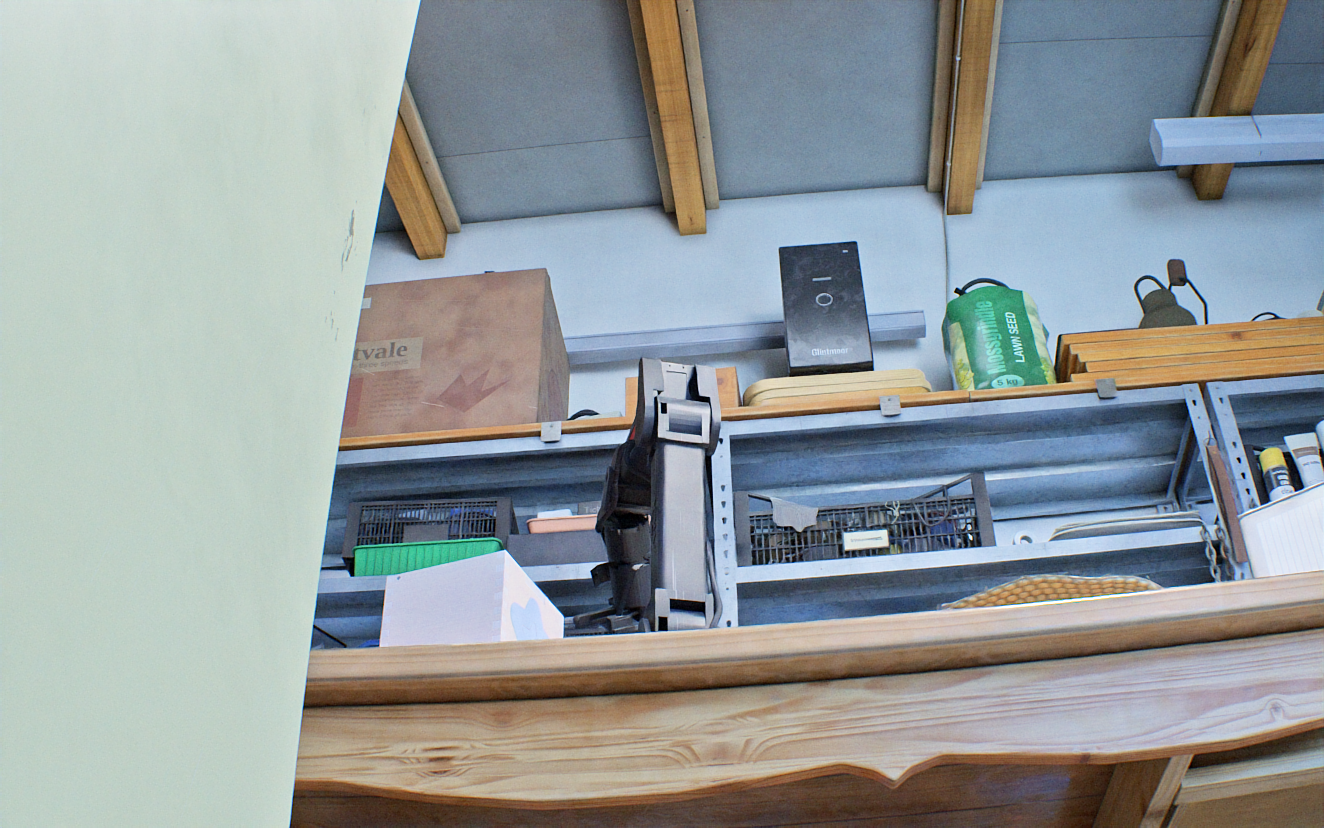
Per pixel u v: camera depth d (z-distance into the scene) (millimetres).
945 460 3049
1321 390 2849
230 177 375
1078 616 1189
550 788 1184
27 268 258
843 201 3871
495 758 1206
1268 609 1176
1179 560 2746
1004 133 3689
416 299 3220
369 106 522
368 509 2940
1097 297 3577
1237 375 2869
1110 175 3851
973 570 2746
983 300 3104
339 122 482
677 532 1511
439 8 3192
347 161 490
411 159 3568
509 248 3876
